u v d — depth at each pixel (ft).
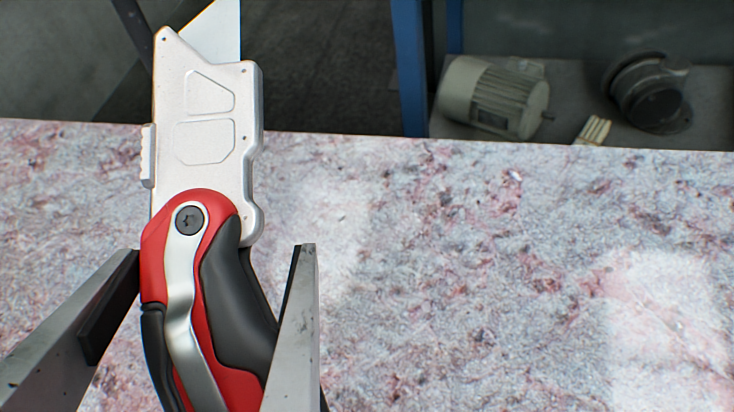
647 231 1.540
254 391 0.421
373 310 1.486
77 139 2.055
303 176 1.814
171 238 0.452
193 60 0.505
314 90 6.007
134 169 1.924
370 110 5.710
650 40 4.785
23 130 2.122
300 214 1.717
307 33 6.671
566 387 1.307
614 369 1.320
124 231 1.756
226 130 0.490
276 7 7.097
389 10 6.771
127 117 6.083
